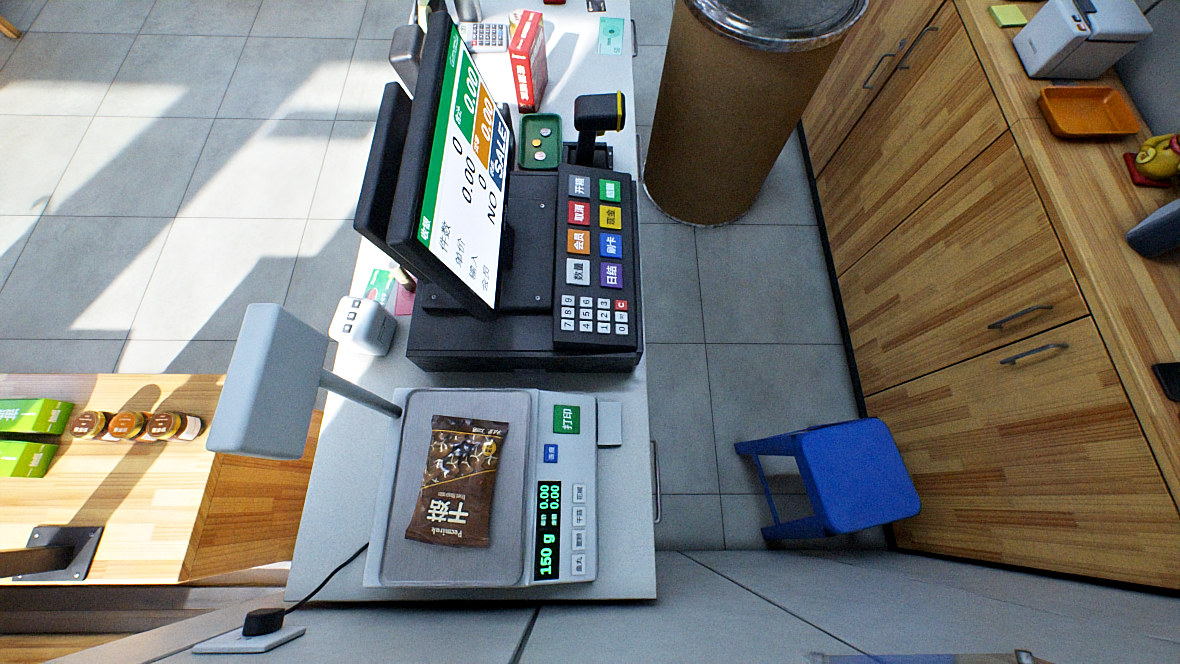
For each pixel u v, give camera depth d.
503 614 0.697
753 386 1.801
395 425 0.745
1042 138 1.058
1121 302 0.903
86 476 0.951
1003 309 1.120
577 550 0.723
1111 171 1.026
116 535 0.912
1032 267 1.049
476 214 0.627
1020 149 1.078
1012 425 1.095
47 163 2.112
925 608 0.730
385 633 0.599
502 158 0.740
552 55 1.189
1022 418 1.070
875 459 1.268
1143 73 1.098
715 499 1.642
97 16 2.479
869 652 0.523
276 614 0.576
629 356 0.780
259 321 0.430
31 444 0.923
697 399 1.776
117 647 0.543
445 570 0.658
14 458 0.904
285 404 0.449
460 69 0.615
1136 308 0.899
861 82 1.705
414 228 0.478
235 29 2.468
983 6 1.228
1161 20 1.064
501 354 0.776
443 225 0.537
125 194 2.060
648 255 2.010
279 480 1.181
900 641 0.560
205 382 1.030
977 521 1.190
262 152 2.166
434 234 0.515
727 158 1.659
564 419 0.785
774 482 1.669
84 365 1.766
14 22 2.446
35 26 2.439
